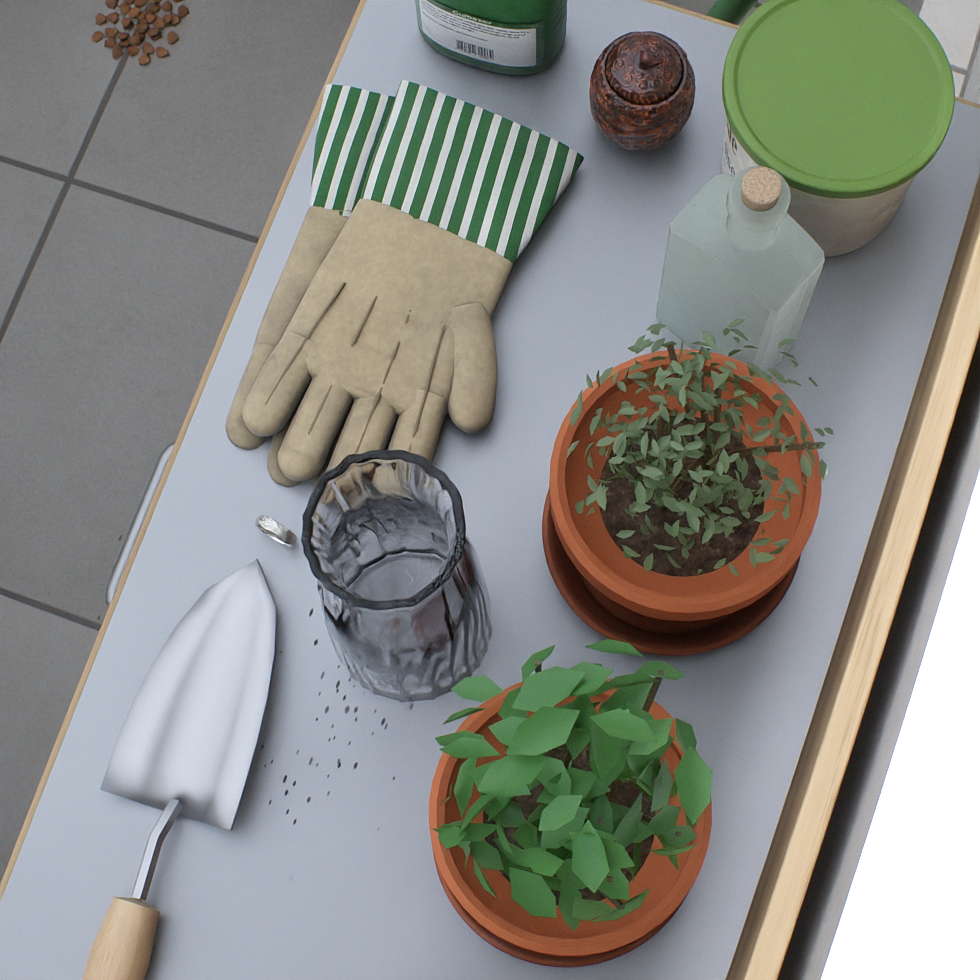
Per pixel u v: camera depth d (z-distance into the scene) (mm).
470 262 1047
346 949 978
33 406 1898
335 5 2002
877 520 1010
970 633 861
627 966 973
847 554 1025
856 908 832
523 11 1024
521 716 828
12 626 1842
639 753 757
